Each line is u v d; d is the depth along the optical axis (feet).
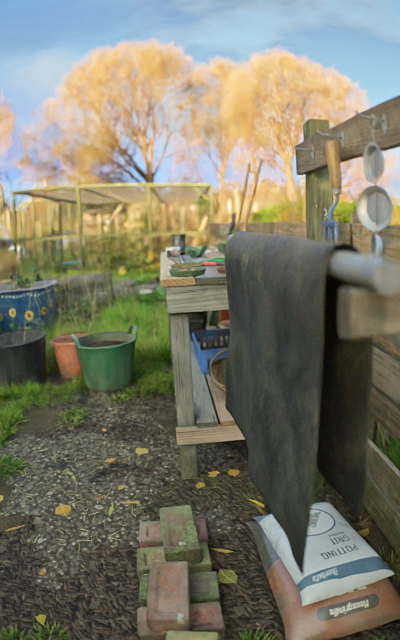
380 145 2.447
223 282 4.791
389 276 1.297
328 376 2.289
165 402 7.948
